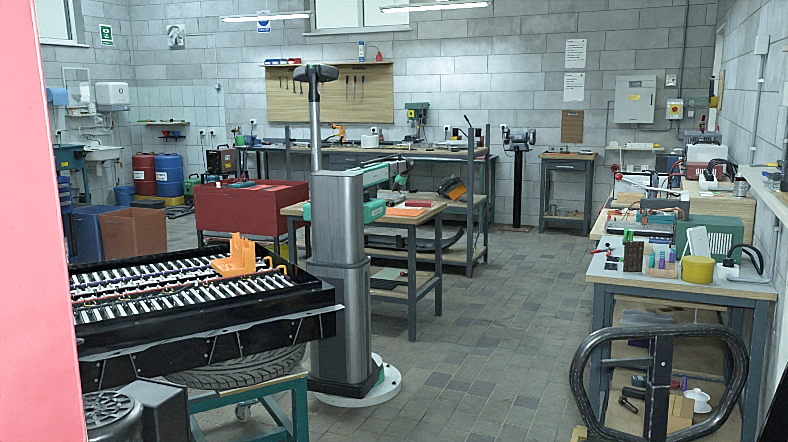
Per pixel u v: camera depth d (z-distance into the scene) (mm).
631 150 6758
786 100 2098
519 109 7129
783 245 2154
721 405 1364
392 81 7608
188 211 8327
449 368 3609
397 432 2943
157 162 8774
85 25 8318
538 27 6885
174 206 8810
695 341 3405
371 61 7703
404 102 7639
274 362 2391
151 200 8820
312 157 3159
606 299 2811
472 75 7260
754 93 3141
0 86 785
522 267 5618
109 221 5547
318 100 3110
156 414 1142
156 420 1144
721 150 3478
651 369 1346
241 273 2471
